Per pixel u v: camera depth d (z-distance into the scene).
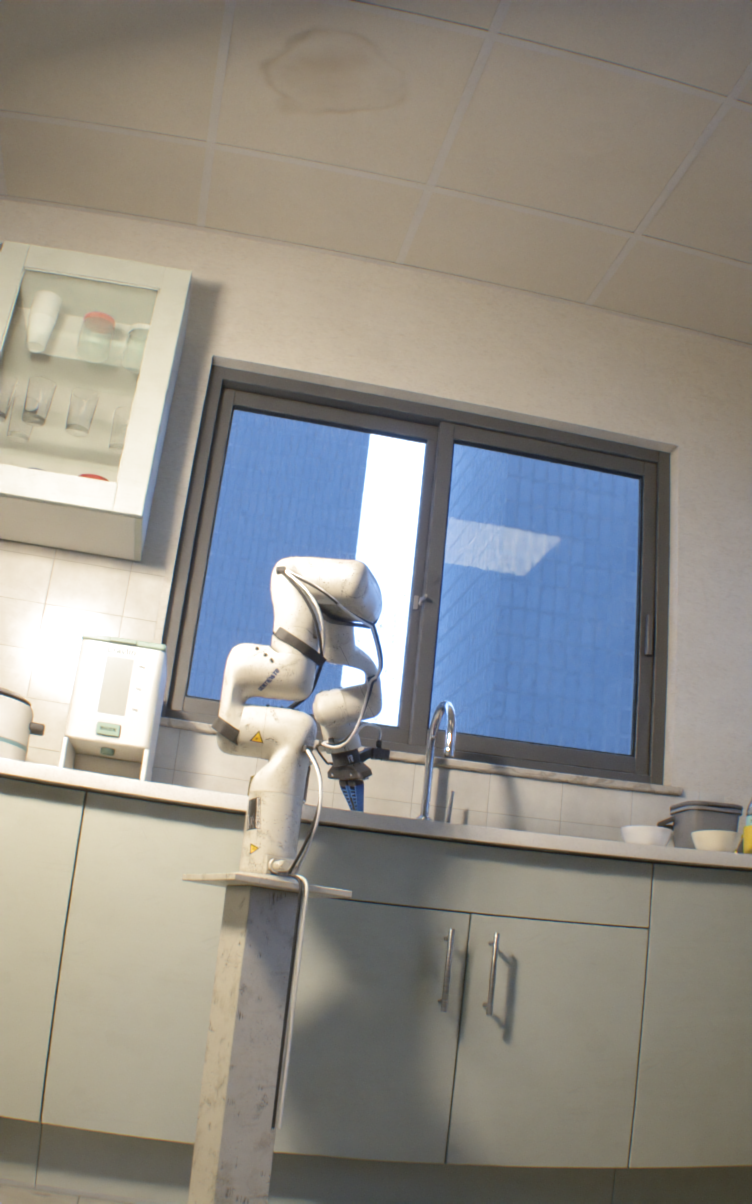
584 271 3.279
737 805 2.788
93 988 2.057
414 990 2.172
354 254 3.329
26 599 2.834
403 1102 2.096
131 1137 2.035
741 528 3.316
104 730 2.412
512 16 2.374
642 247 3.132
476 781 2.912
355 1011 2.138
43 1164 1.983
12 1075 1.972
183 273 2.841
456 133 2.774
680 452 3.356
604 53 2.445
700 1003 2.269
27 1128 2.000
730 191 2.845
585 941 2.267
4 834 2.116
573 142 2.755
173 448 3.045
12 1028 2.001
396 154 2.881
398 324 3.304
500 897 2.264
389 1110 2.086
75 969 2.061
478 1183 2.127
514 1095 2.139
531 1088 2.149
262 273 3.272
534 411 3.299
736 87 2.476
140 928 2.111
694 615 3.191
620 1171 2.184
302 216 3.178
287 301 3.257
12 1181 1.957
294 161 2.944
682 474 3.333
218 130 2.851
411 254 3.303
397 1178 2.103
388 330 3.291
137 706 2.448
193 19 2.473
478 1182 2.128
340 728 2.375
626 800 2.974
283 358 3.195
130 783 2.157
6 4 2.440
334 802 2.825
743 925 2.341
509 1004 2.197
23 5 2.443
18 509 2.653
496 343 3.349
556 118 2.680
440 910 2.331
